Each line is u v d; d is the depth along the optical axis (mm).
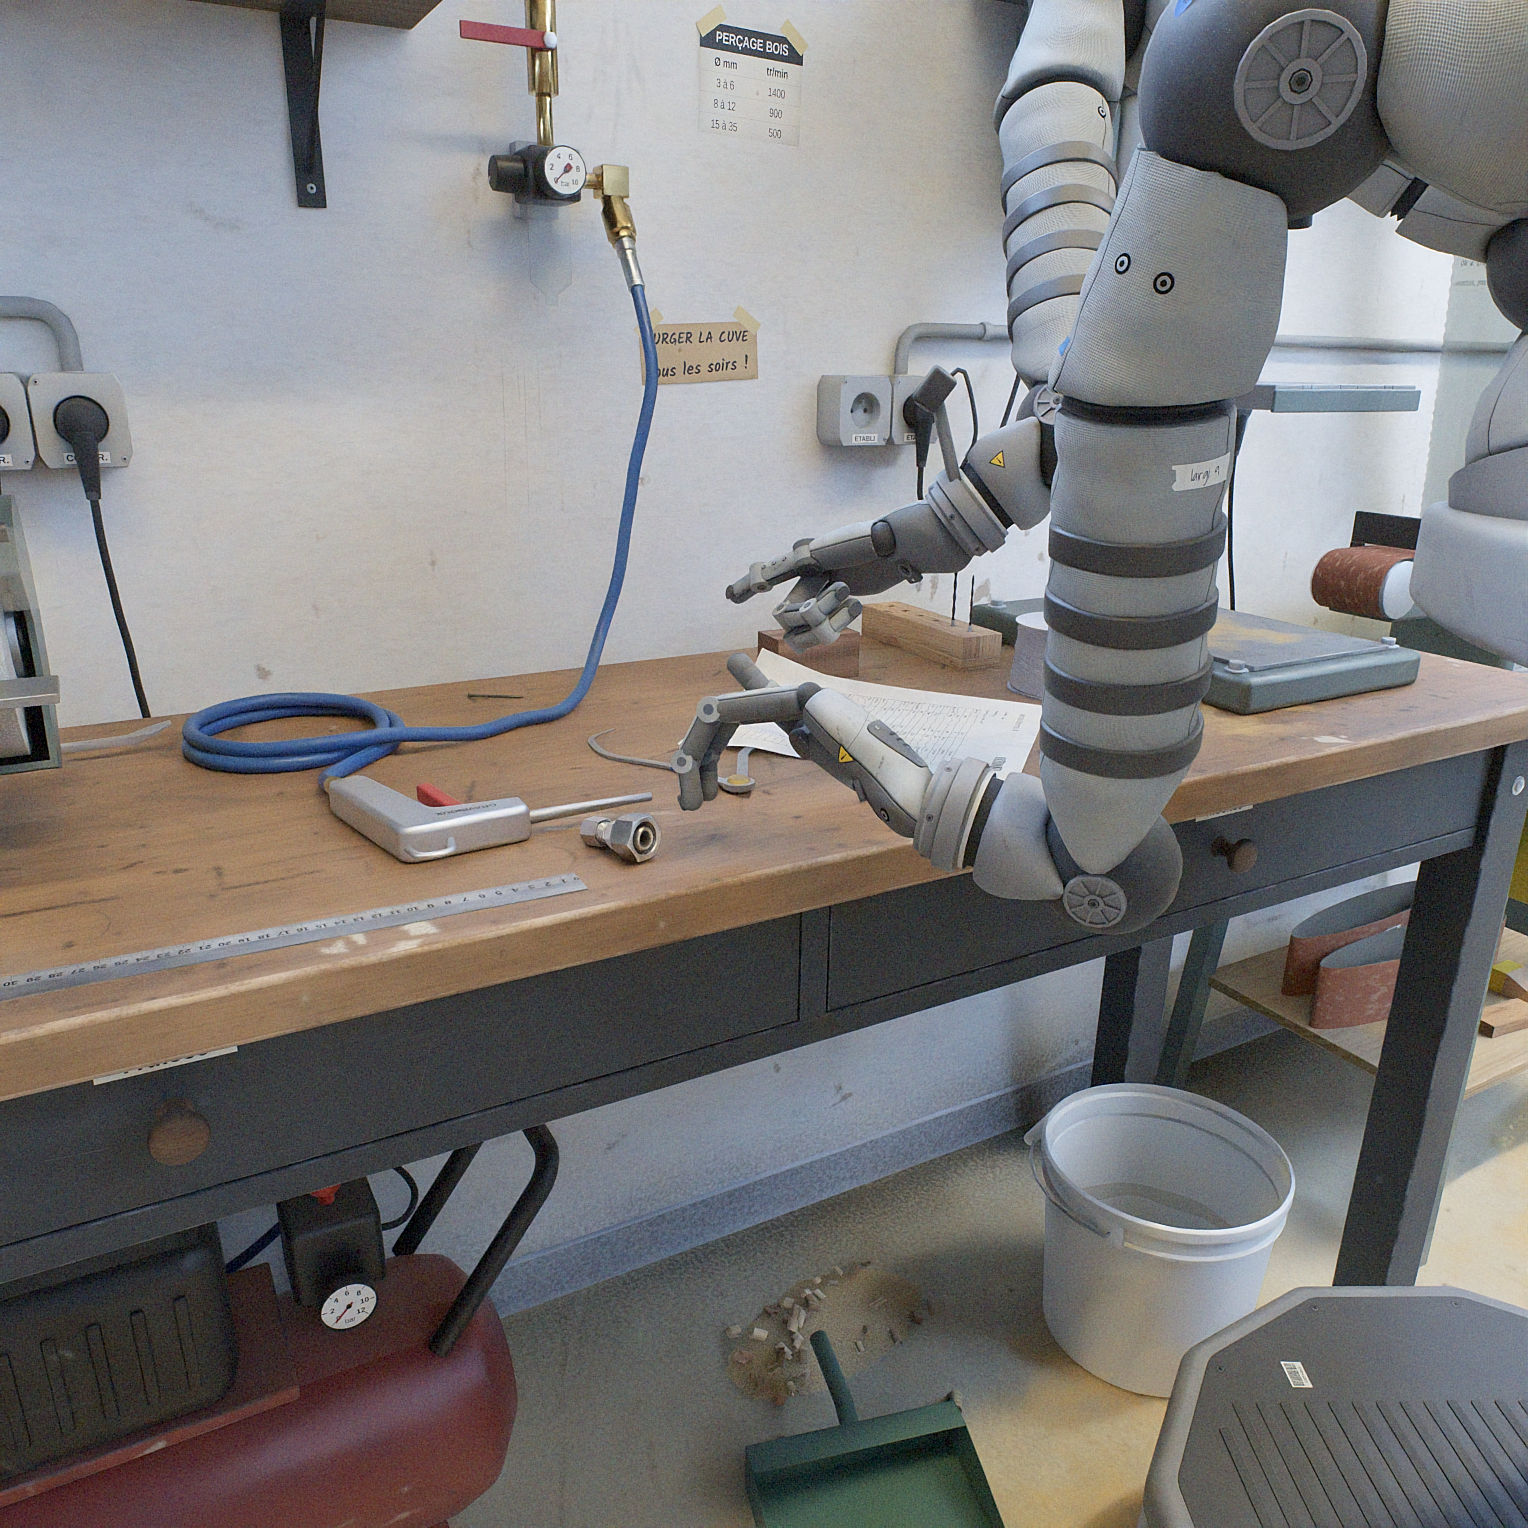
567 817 826
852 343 1360
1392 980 1742
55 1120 616
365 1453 1027
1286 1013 1780
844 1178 1737
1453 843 1209
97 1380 905
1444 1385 1097
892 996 884
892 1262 1611
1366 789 1105
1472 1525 962
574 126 1146
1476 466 828
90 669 1079
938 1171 1795
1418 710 1108
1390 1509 974
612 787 885
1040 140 814
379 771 915
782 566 848
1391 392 1104
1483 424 840
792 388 1340
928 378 760
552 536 1254
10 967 615
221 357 1058
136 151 984
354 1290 1027
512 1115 752
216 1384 962
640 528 1300
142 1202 651
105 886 711
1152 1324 1360
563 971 739
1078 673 570
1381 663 1159
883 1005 882
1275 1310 1185
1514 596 733
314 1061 676
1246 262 460
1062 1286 1439
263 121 1021
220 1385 965
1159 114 454
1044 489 795
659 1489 1281
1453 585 811
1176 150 456
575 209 1169
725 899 732
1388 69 414
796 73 1236
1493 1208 1724
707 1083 1572
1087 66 821
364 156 1067
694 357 1272
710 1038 811
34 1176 619
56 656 1062
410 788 879
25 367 990
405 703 1097
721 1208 1635
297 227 1057
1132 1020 1709
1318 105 421
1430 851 1192
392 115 1068
